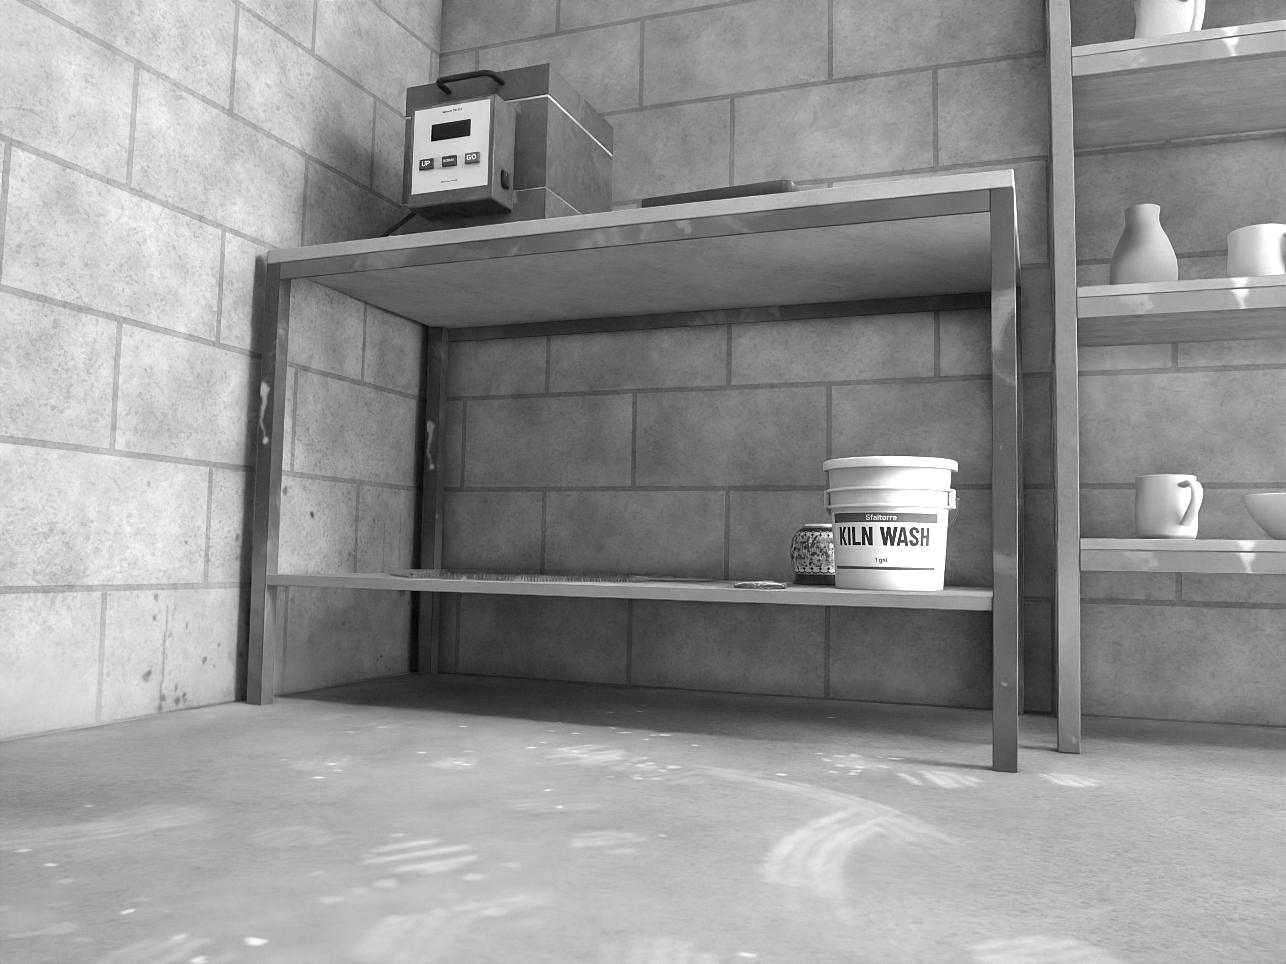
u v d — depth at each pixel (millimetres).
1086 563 1442
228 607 1738
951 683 1861
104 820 977
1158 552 1410
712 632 2030
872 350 1957
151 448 1587
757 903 788
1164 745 1503
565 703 1837
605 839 960
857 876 860
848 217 1423
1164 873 875
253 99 1798
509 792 1142
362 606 2085
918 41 1968
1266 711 1678
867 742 1498
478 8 2335
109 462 1514
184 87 1650
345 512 2036
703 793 1156
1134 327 1647
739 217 1480
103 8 1501
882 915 765
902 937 720
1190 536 1528
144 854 873
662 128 2148
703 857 908
